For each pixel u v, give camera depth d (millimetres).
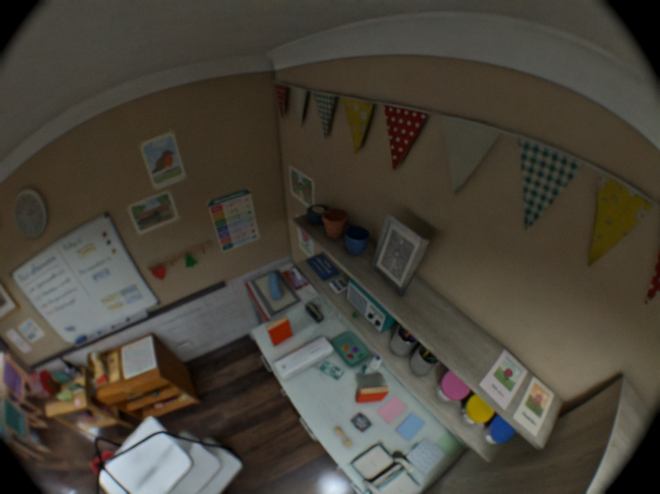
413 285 801
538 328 442
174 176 1133
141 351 1322
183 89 900
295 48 807
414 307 724
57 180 643
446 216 642
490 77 351
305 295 1732
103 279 1078
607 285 237
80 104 520
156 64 580
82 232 871
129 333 1384
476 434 550
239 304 1966
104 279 1084
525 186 379
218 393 1833
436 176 620
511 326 529
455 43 359
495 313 576
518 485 214
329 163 1057
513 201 441
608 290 234
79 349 1065
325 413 1054
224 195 1393
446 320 673
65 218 764
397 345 848
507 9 152
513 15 161
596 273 267
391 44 505
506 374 484
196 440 1054
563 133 263
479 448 498
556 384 375
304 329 1499
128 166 928
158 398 1369
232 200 1445
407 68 525
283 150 1416
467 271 636
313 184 1256
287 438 1542
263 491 1110
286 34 603
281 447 1470
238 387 1909
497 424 504
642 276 132
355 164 909
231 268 1721
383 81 617
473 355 560
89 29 108
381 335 964
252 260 1804
